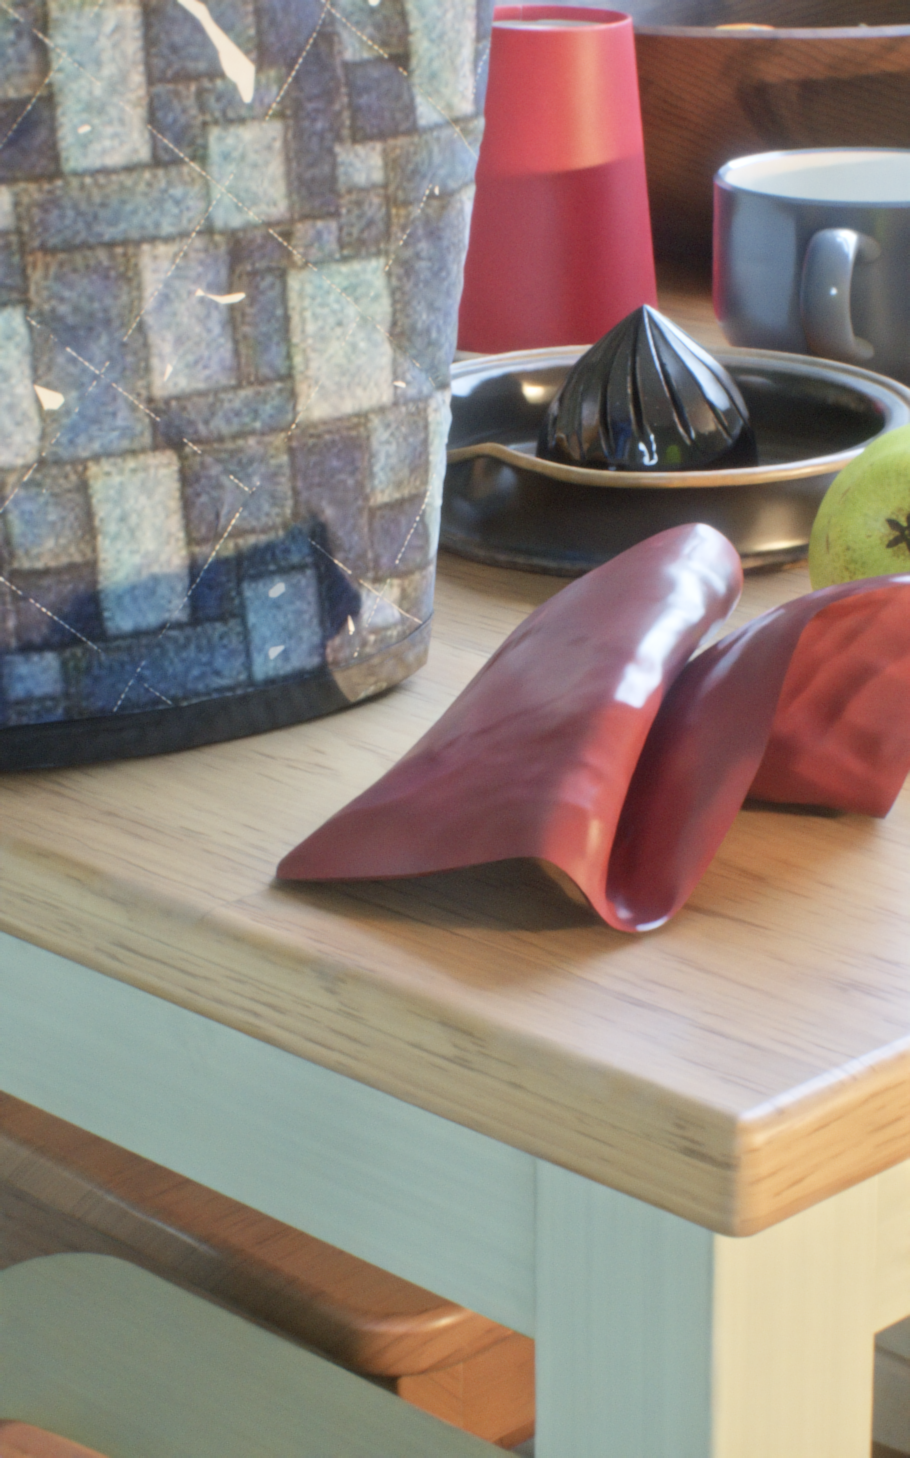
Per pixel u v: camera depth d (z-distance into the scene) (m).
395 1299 1.243
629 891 0.776
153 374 0.844
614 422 1.038
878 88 1.311
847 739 0.814
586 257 1.243
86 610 0.853
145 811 0.836
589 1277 0.786
